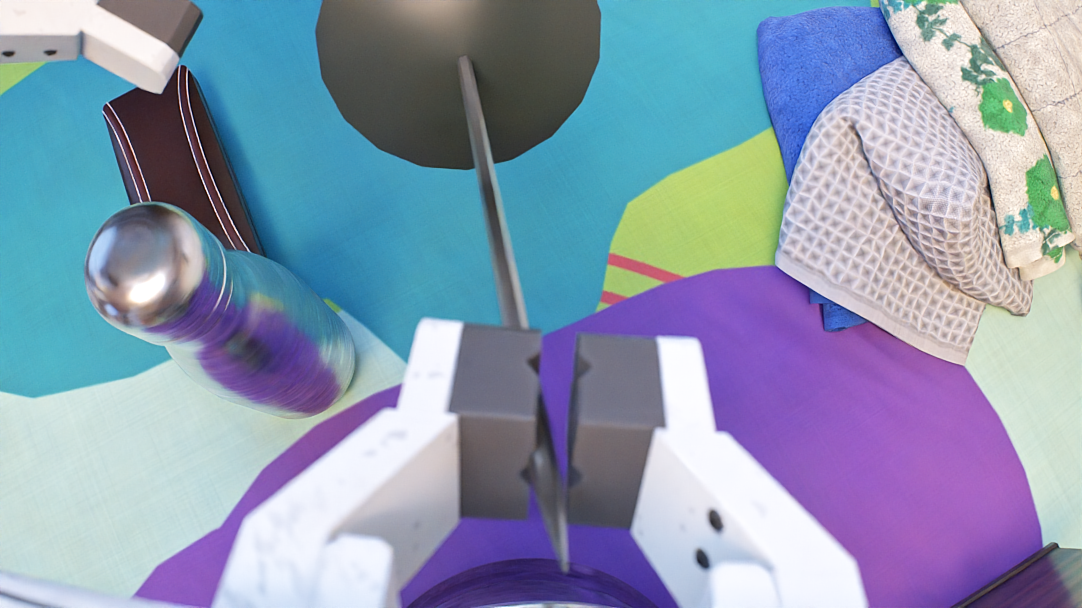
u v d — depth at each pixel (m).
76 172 0.468
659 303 0.460
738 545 0.072
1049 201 0.412
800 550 0.068
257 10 0.501
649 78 0.496
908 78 0.440
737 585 0.065
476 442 0.084
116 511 0.418
